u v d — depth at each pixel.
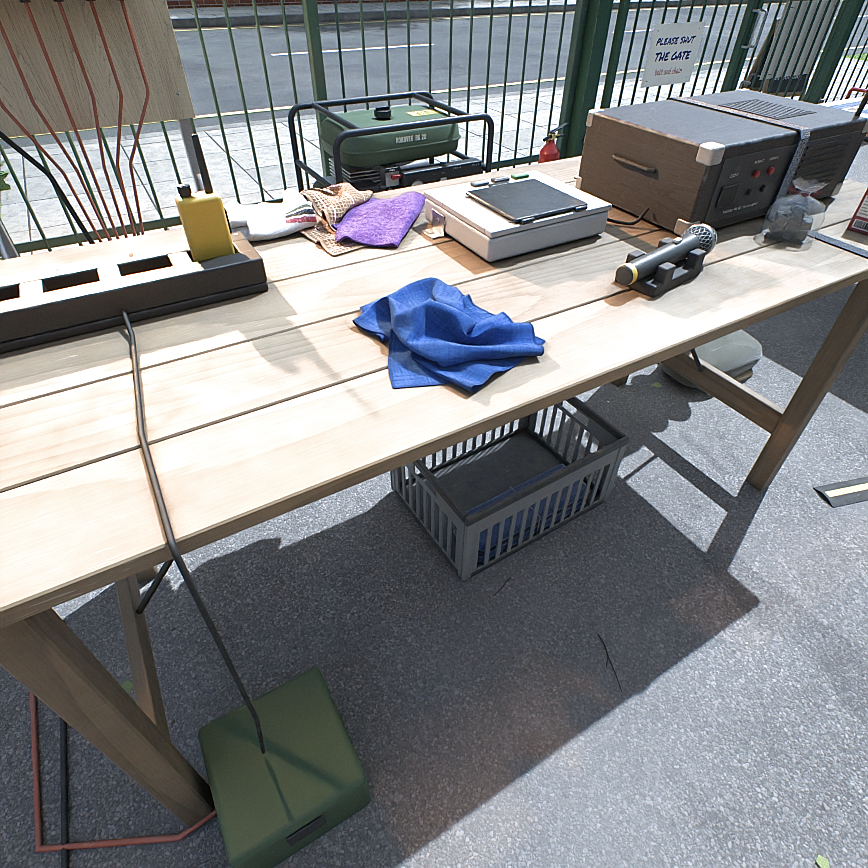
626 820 0.939
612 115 0.998
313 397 0.611
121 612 0.954
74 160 3.611
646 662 1.146
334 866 0.886
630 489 1.509
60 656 0.539
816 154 0.994
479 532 1.179
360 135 1.908
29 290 0.682
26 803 0.944
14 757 0.996
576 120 3.180
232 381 0.631
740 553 1.356
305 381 0.633
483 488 1.488
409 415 0.590
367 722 1.050
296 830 0.829
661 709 1.076
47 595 0.429
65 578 0.435
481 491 1.480
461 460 1.567
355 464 0.534
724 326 0.742
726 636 1.192
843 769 1.002
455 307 0.708
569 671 1.130
